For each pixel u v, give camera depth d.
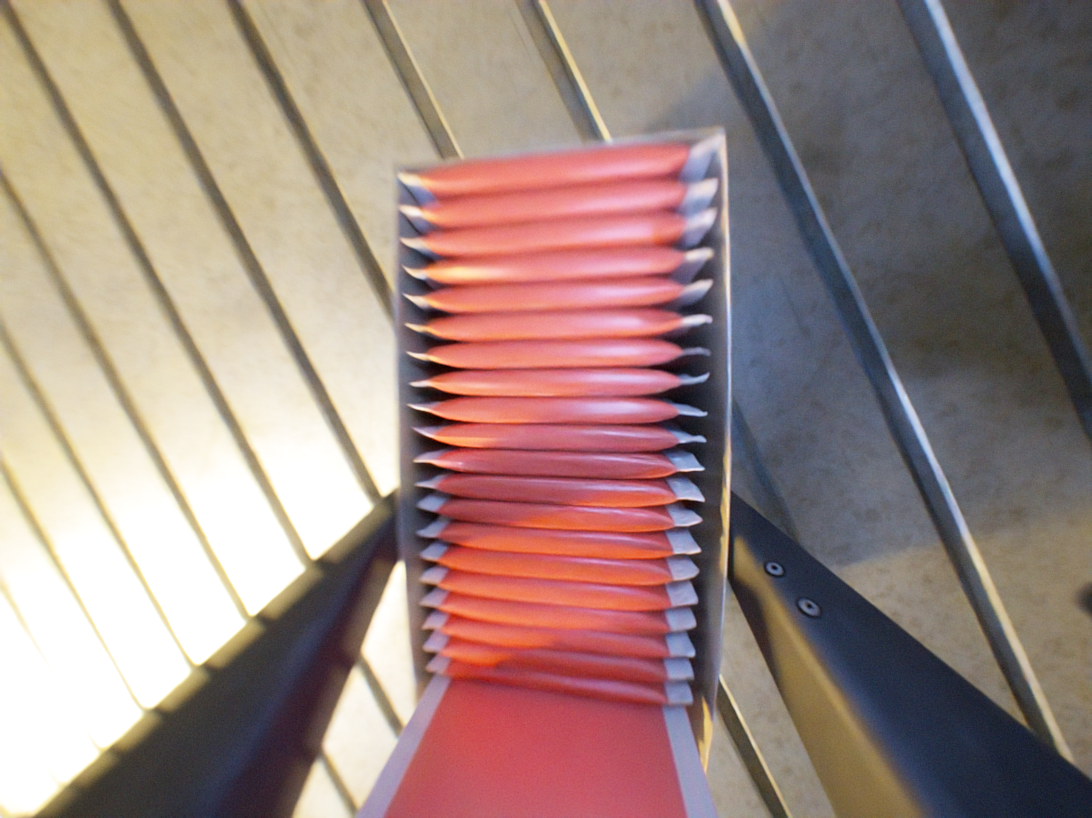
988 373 0.135
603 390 0.076
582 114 0.157
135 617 0.222
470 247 0.078
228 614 0.210
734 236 0.143
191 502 0.204
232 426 0.196
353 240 0.173
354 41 0.157
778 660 0.063
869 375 0.152
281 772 0.051
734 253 0.143
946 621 0.148
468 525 0.088
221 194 0.187
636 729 0.081
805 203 0.141
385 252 0.167
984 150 0.129
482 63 0.149
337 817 0.216
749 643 0.162
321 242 0.171
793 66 0.132
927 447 0.141
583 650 0.085
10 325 0.209
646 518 0.079
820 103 0.132
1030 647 0.144
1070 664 0.142
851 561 0.151
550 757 0.074
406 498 0.092
